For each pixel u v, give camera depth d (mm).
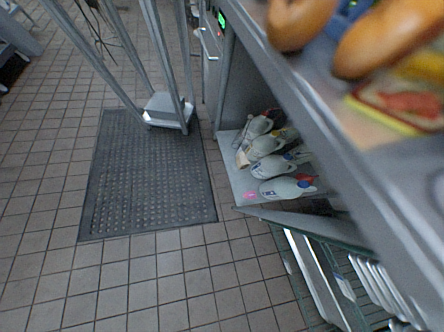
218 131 977
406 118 116
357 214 123
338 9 199
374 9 114
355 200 123
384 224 106
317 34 148
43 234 777
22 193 865
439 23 84
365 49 120
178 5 566
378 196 106
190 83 931
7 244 744
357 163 116
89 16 2028
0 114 1120
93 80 1398
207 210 898
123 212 861
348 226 167
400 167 108
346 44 130
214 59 593
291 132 832
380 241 110
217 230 859
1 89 1177
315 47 194
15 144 1012
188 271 757
